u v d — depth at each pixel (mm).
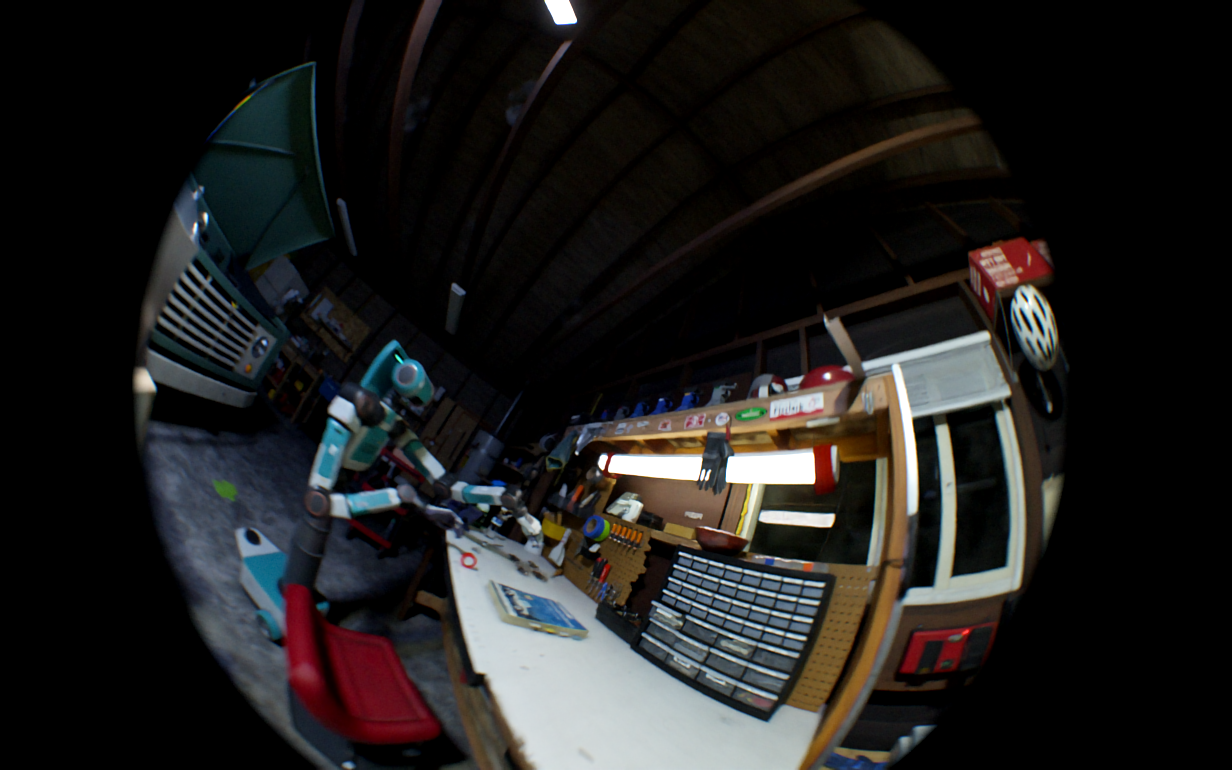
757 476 759
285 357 2306
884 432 483
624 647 601
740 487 1022
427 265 3167
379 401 712
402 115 876
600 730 196
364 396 611
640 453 1599
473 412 4289
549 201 2314
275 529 634
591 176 2049
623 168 1834
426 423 3794
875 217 1031
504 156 1107
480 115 1579
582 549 1234
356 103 999
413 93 1199
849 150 789
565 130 1711
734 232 2119
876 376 481
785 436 794
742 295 1856
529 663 353
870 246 1029
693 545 899
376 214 2534
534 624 518
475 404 4330
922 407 479
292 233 849
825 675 248
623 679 397
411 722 186
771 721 196
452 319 3031
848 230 1258
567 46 474
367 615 774
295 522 878
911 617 189
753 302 1839
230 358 500
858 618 300
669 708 290
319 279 2683
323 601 477
